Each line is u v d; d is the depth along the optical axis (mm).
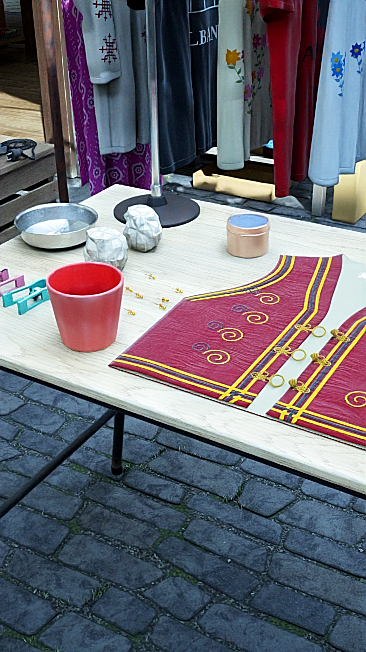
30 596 1656
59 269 1103
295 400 976
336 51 1520
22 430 2159
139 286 1261
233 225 1330
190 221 1490
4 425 2171
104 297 1038
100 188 2059
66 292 1119
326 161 1628
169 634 1569
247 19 1653
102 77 1793
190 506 1885
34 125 4765
